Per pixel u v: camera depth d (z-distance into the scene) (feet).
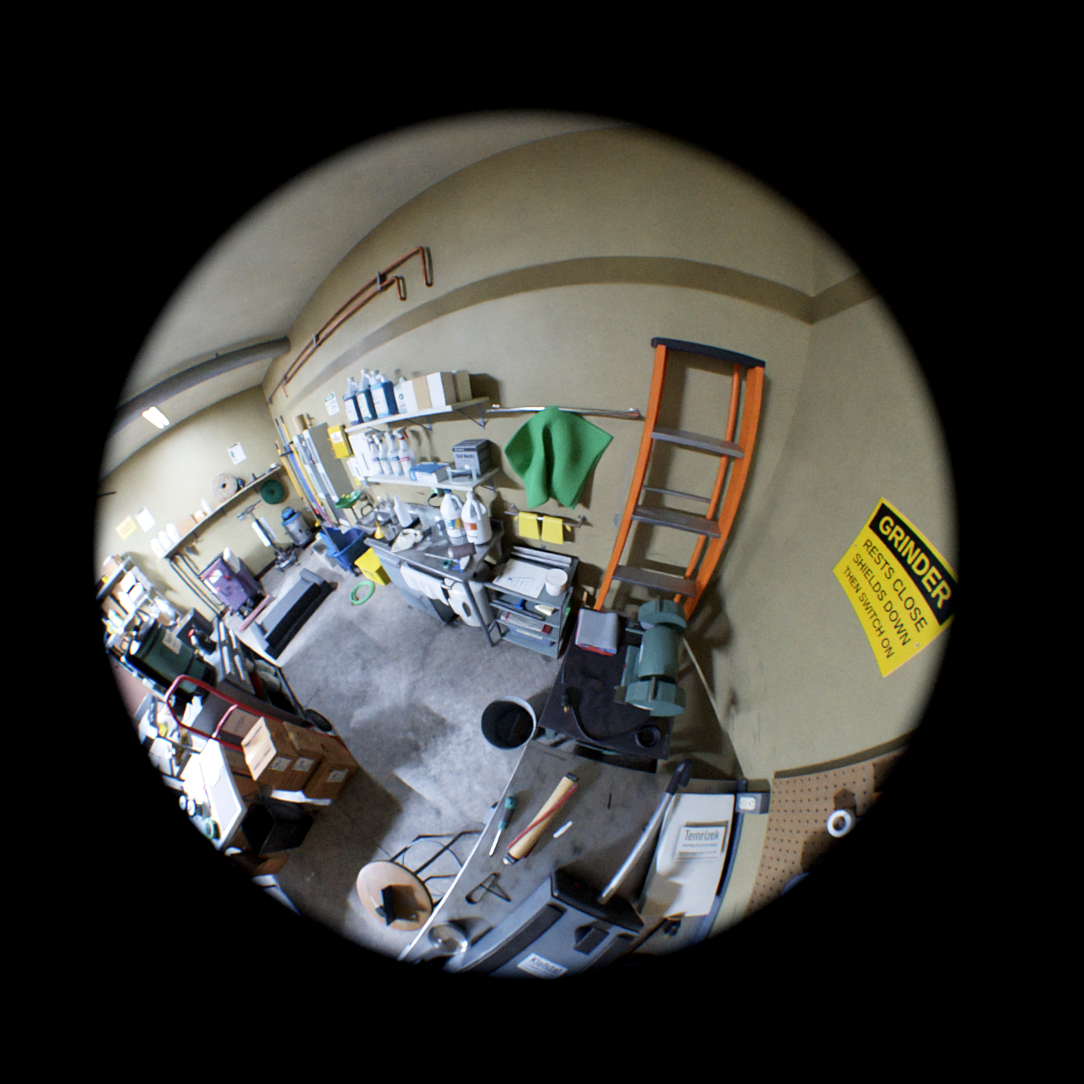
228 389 3.669
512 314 2.199
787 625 1.419
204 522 4.575
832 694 0.603
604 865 0.770
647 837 0.797
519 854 0.881
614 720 1.915
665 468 2.781
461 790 2.929
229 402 4.336
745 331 1.252
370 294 2.206
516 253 1.578
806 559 1.330
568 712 2.050
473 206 1.093
